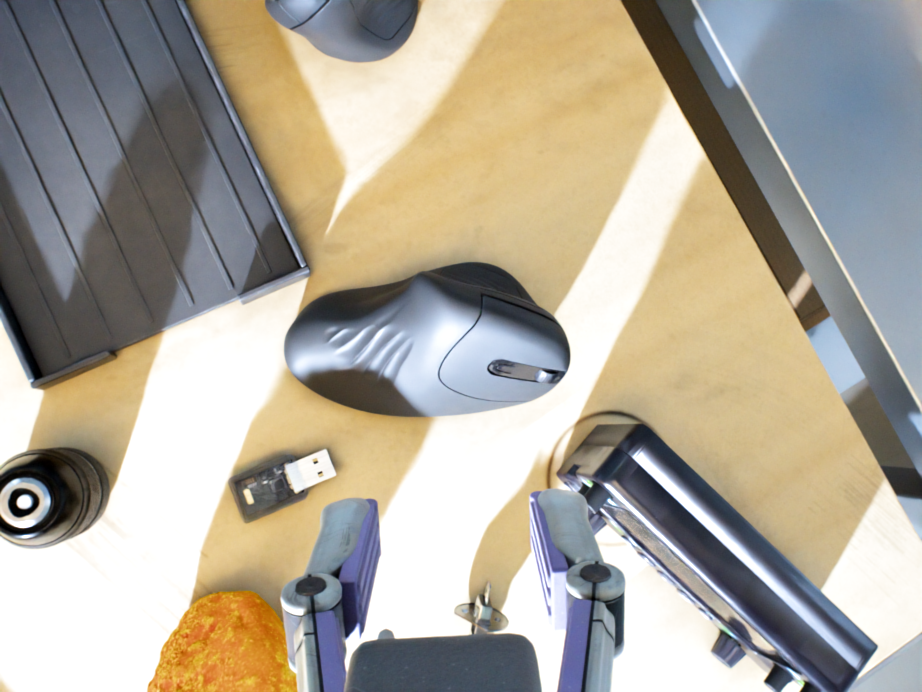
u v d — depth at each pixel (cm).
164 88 37.6
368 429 38.0
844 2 44.7
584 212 40.9
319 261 38.4
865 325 43.6
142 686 35.2
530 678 9.6
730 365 41.4
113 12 37.5
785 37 43.9
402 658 10.0
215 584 36.1
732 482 40.8
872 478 42.1
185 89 37.7
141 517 35.9
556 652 38.4
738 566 34.1
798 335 42.2
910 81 45.0
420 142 39.8
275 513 36.9
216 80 37.0
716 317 41.5
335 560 17.8
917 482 48.3
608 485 33.6
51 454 32.2
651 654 39.2
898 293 43.5
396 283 37.9
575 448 39.6
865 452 42.2
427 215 39.5
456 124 40.2
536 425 39.4
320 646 15.2
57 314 35.8
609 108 41.7
